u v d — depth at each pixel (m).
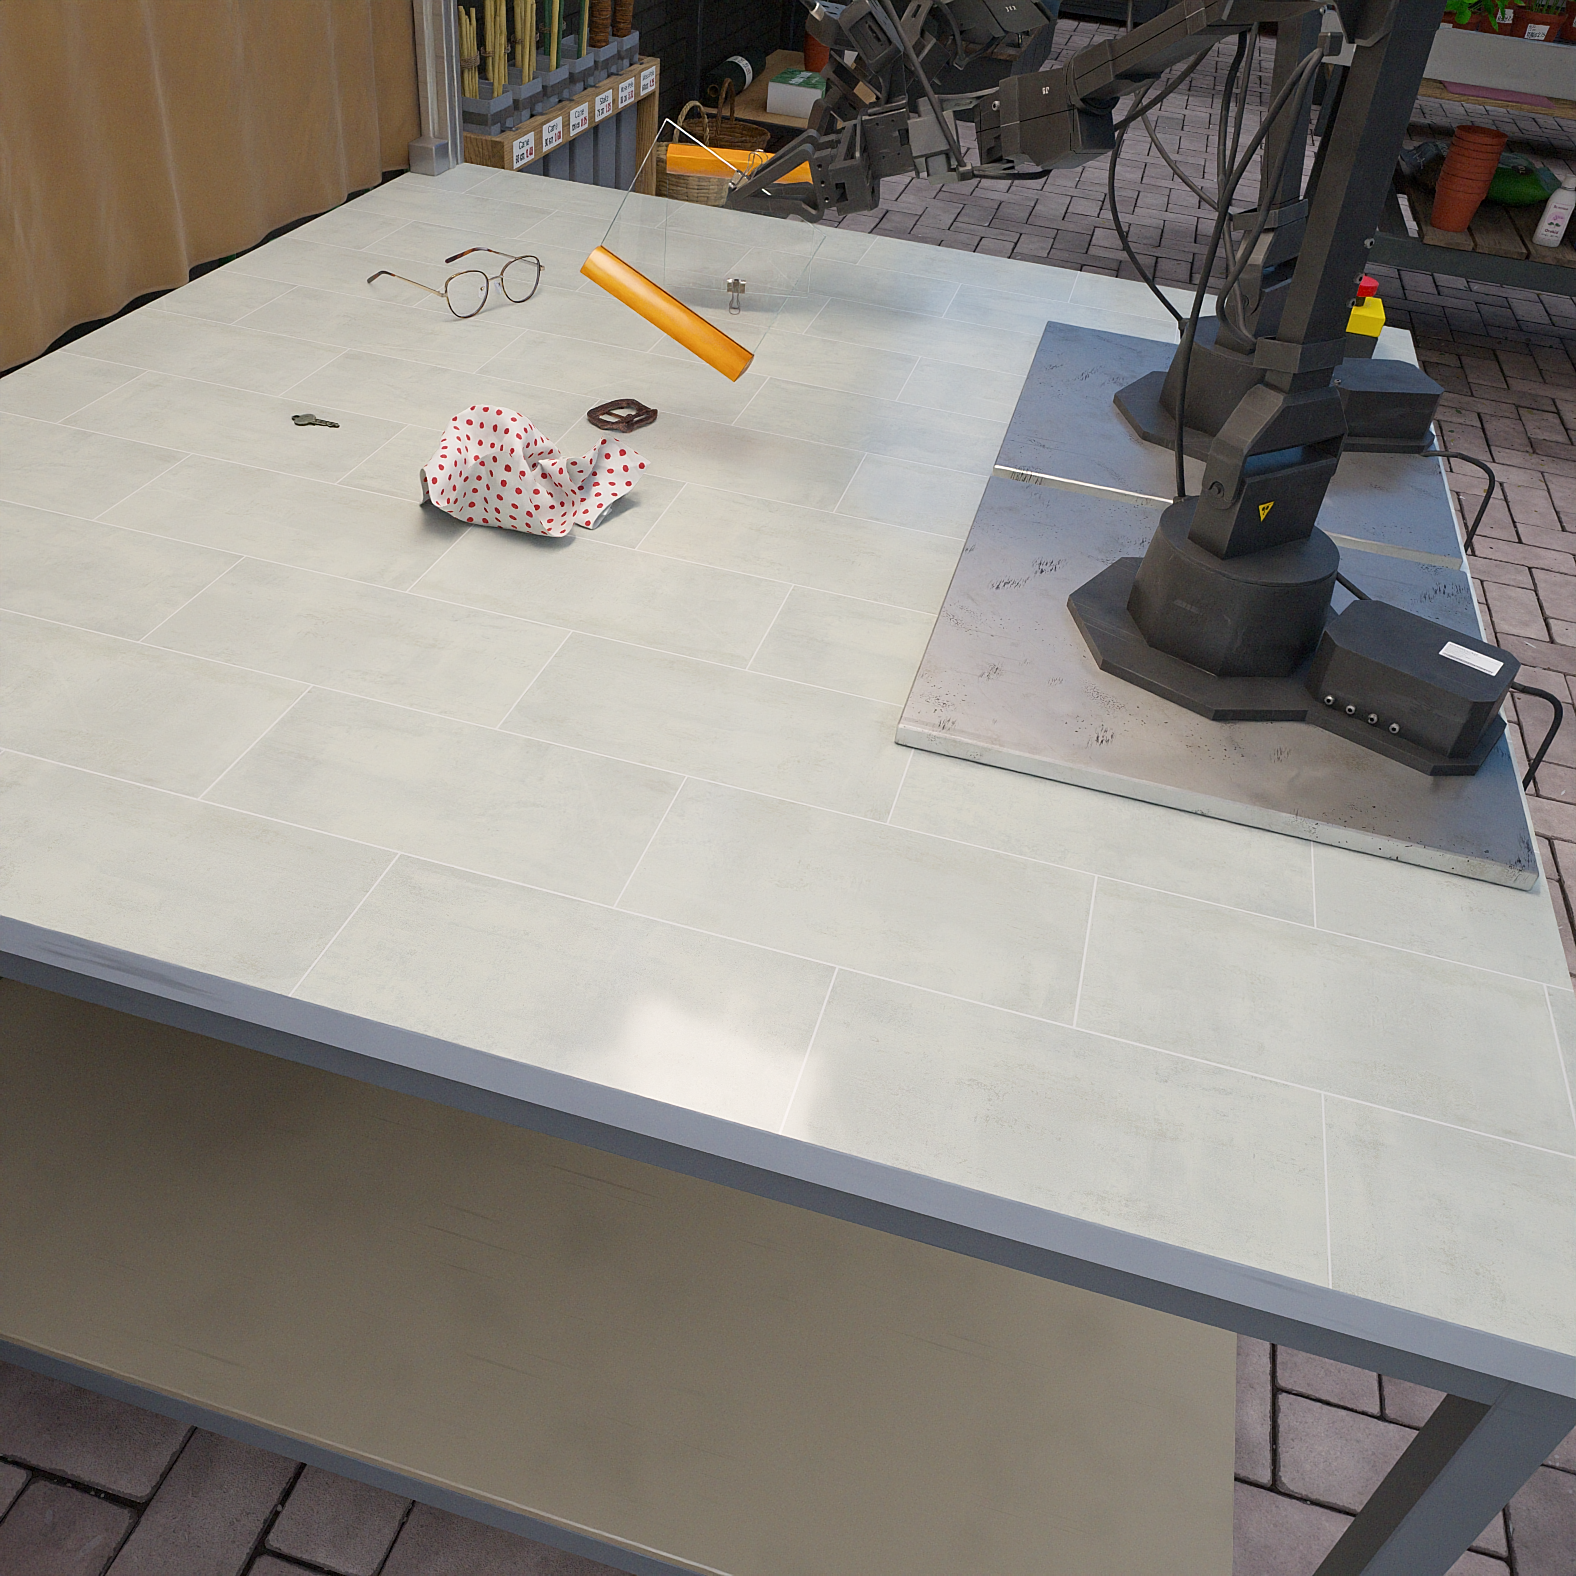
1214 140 5.541
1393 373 1.336
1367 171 0.817
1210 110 5.981
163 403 1.200
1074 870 0.825
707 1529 0.989
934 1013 0.725
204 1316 1.079
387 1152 1.211
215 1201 1.158
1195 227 4.545
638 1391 1.064
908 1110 0.673
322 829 0.792
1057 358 1.435
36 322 1.243
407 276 1.493
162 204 1.361
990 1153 0.658
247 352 1.300
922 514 1.167
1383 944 0.799
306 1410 1.029
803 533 1.122
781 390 1.344
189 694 0.880
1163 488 1.213
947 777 0.885
